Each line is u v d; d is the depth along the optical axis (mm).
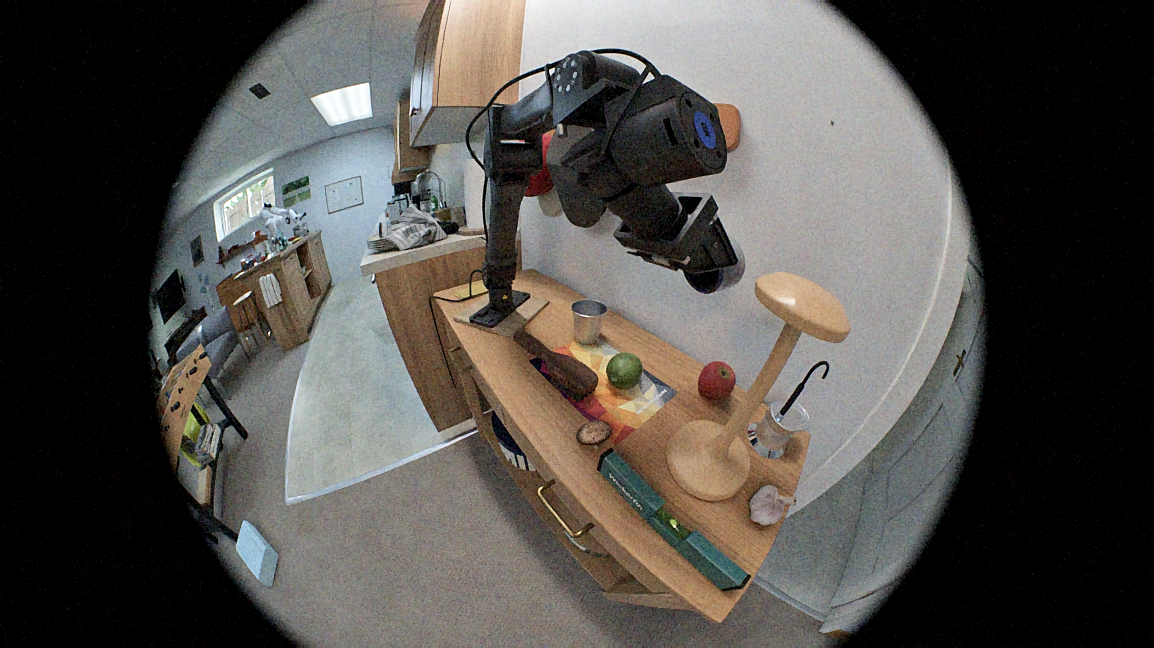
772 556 540
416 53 645
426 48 477
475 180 803
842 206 194
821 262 257
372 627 240
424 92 571
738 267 261
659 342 557
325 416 1060
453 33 372
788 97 174
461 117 698
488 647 336
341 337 1768
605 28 321
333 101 963
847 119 111
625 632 414
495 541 729
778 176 264
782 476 255
